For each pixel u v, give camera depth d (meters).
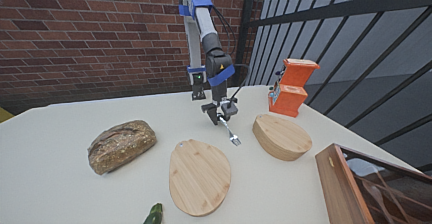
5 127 0.404
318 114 0.483
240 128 0.407
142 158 0.306
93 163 0.241
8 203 0.223
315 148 0.337
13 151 0.321
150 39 1.134
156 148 0.333
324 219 0.206
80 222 0.201
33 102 1.258
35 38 0.942
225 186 0.203
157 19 1.047
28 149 0.327
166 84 1.498
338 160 0.235
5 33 0.886
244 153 0.321
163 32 1.122
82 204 0.222
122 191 0.241
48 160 0.299
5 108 1.230
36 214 0.209
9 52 0.959
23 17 0.855
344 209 0.187
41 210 0.214
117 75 1.281
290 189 0.246
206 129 0.402
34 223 0.199
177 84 1.537
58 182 0.255
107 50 1.110
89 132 0.386
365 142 0.357
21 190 0.241
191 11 0.299
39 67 1.071
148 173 0.273
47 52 1.016
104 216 0.208
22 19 0.861
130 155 0.275
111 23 0.991
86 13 0.918
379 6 0.364
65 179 0.260
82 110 0.498
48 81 1.162
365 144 0.350
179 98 0.598
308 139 0.296
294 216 0.209
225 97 0.334
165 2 0.985
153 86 1.473
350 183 0.194
